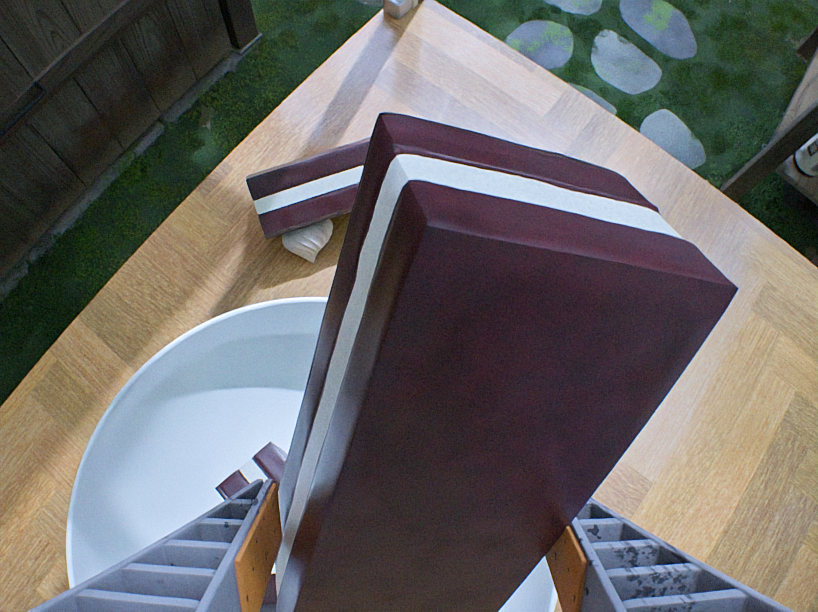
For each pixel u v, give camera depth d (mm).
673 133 1467
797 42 1613
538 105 470
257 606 115
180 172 1357
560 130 464
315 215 380
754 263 441
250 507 126
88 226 1302
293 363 359
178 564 108
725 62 1556
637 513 382
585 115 470
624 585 99
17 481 364
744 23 1610
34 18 873
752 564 375
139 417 313
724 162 1454
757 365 417
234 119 1405
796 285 438
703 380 411
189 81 1372
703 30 1586
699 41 1571
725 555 376
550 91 474
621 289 79
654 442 397
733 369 415
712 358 417
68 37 959
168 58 1258
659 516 382
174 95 1360
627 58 1529
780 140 1142
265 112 1413
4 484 362
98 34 1001
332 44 1485
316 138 449
